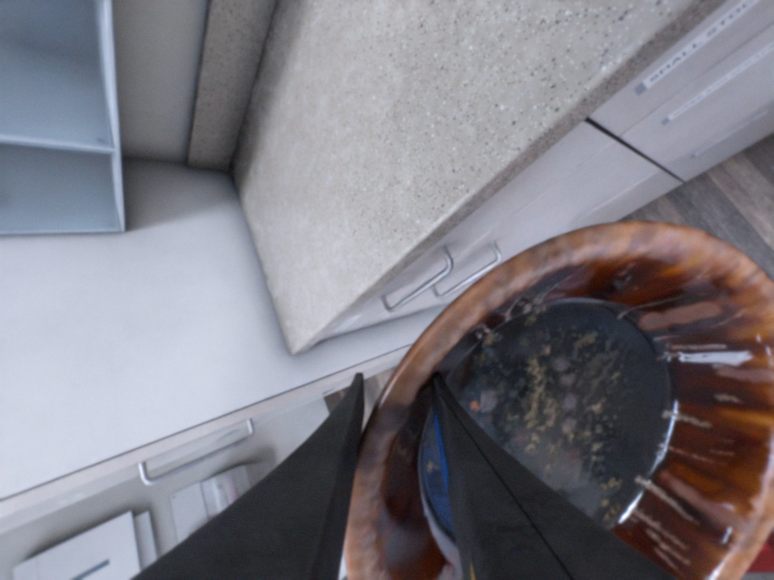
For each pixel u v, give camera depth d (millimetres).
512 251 672
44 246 511
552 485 187
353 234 431
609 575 54
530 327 164
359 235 421
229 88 596
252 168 666
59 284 499
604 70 207
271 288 669
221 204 726
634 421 191
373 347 770
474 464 82
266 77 566
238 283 660
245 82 598
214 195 727
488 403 168
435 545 165
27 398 424
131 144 637
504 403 171
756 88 384
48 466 407
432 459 164
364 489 117
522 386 171
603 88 218
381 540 128
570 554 58
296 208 543
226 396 552
